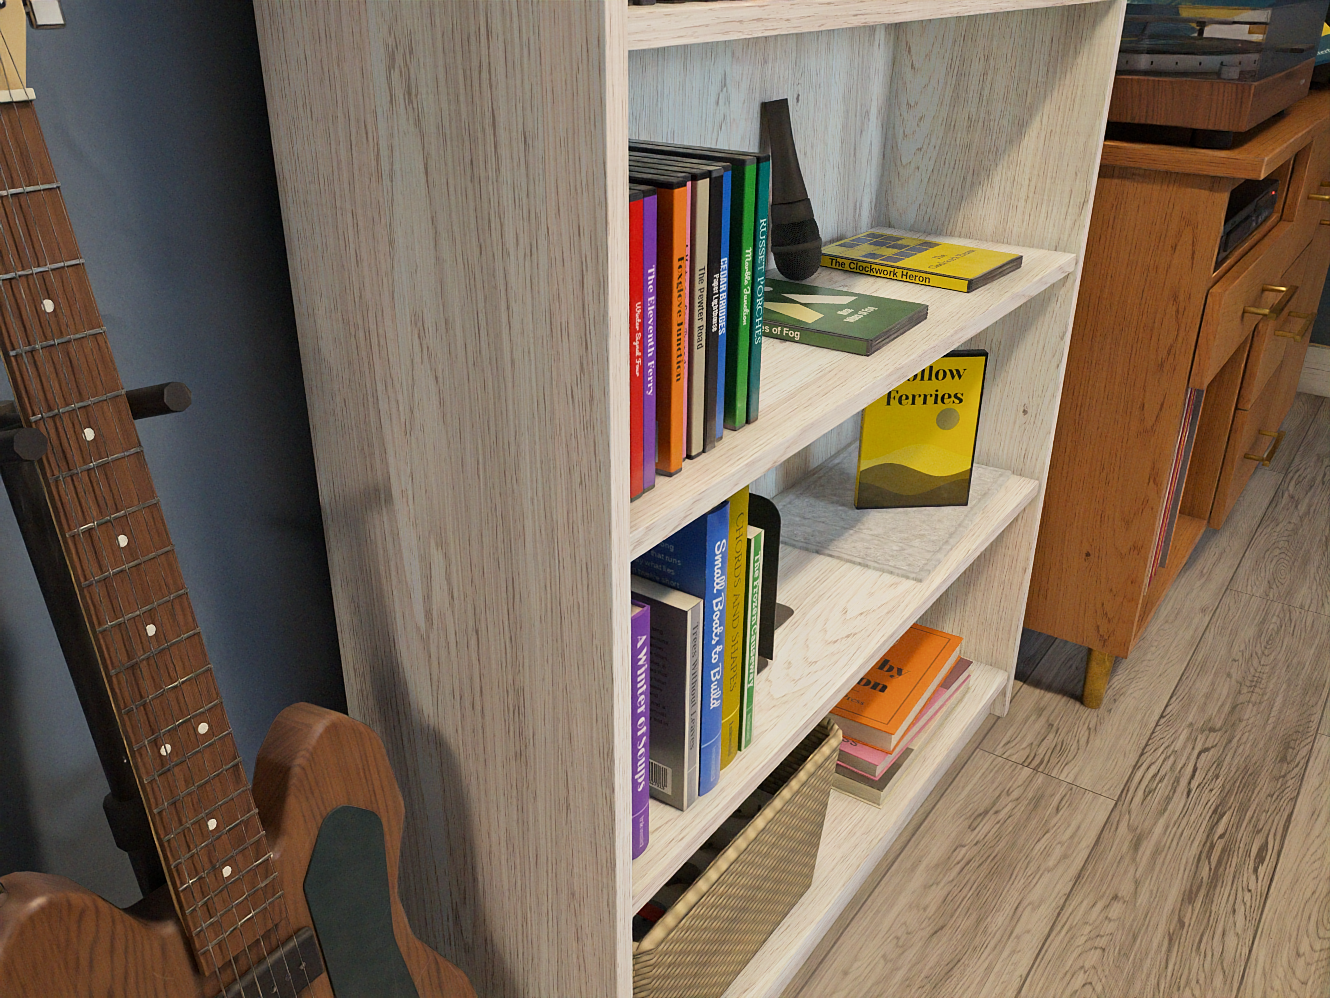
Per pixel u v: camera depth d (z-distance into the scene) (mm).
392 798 727
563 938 825
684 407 755
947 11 855
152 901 631
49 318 521
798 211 1157
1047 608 1562
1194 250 1298
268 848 645
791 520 1321
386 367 716
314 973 679
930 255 1242
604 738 719
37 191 511
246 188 717
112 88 632
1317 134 1512
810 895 1186
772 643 1057
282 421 786
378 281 692
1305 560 2001
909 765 1370
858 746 1329
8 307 502
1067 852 1350
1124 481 1438
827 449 1487
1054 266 1259
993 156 1326
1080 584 1521
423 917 932
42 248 511
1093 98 1243
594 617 685
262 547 799
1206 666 1703
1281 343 1908
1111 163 1310
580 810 760
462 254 643
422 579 772
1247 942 1229
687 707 840
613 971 803
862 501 1340
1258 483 2290
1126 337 1375
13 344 509
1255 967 1199
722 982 1057
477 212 626
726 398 817
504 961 883
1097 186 1335
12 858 702
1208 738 1547
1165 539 1694
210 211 701
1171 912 1267
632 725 782
